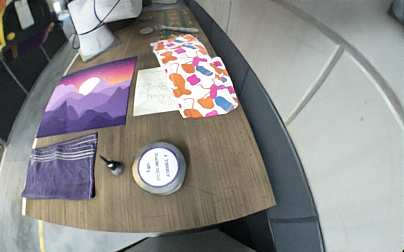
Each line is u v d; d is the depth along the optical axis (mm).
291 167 261
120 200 278
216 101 416
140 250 436
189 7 1089
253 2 275
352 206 109
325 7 114
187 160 340
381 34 55
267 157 356
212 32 636
